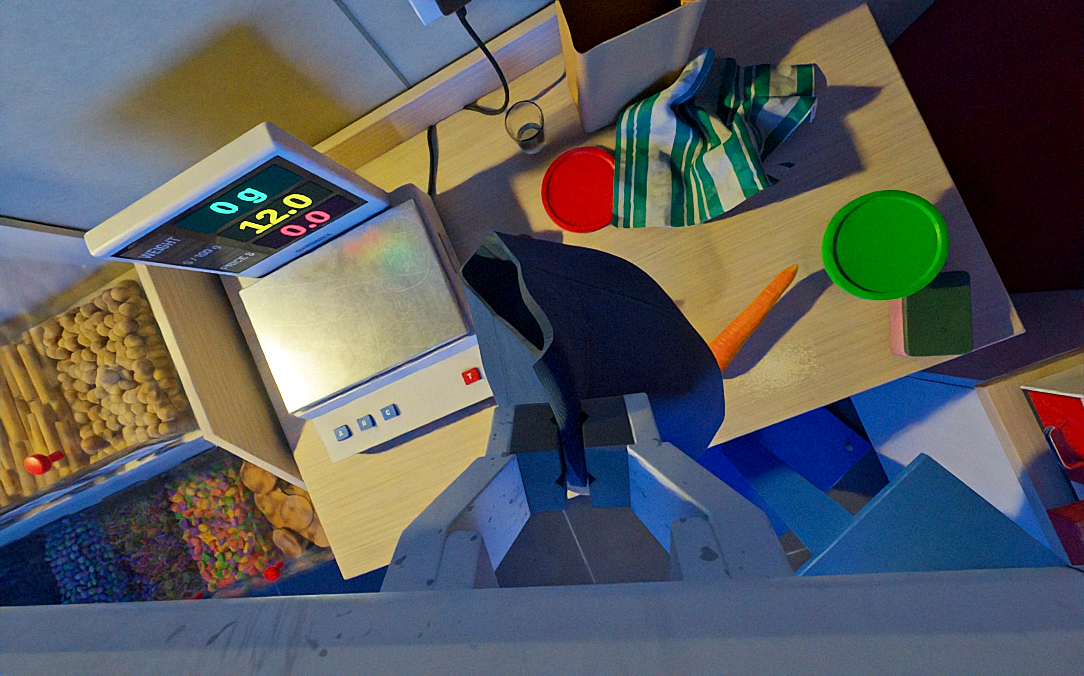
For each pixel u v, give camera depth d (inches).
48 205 18.68
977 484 33.31
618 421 3.28
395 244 20.57
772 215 20.72
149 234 15.10
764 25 20.47
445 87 21.05
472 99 22.84
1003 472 30.16
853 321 20.27
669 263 21.67
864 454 50.34
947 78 40.01
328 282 21.29
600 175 21.92
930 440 36.66
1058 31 30.96
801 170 20.42
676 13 15.14
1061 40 31.01
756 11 20.51
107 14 12.83
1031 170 36.53
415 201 20.88
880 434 44.35
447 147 23.54
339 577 64.23
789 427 51.70
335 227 20.42
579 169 22.10
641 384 4.77
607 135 21.98
